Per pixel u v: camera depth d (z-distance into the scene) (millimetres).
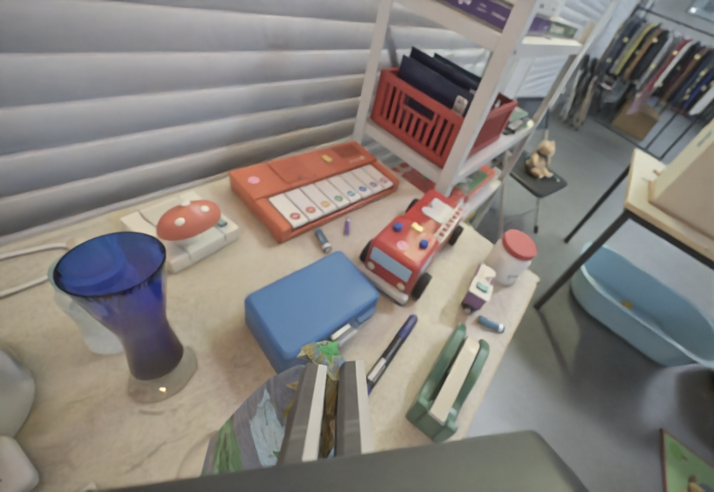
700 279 2392
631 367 1531
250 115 772
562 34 1043
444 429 361
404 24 1035
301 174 621
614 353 1562
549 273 1858
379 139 871
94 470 288
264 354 403
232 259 485
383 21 724
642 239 2568
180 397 345
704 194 1128
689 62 3725
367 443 78
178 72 590
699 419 1434
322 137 1018
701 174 1112
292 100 840
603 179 3287
